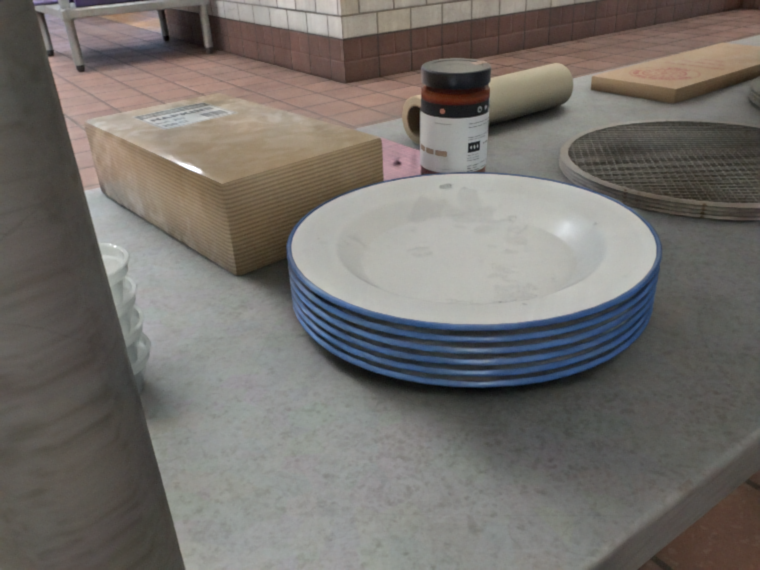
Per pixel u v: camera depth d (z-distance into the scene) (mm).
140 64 3008
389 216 544
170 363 456
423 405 404
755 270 534
